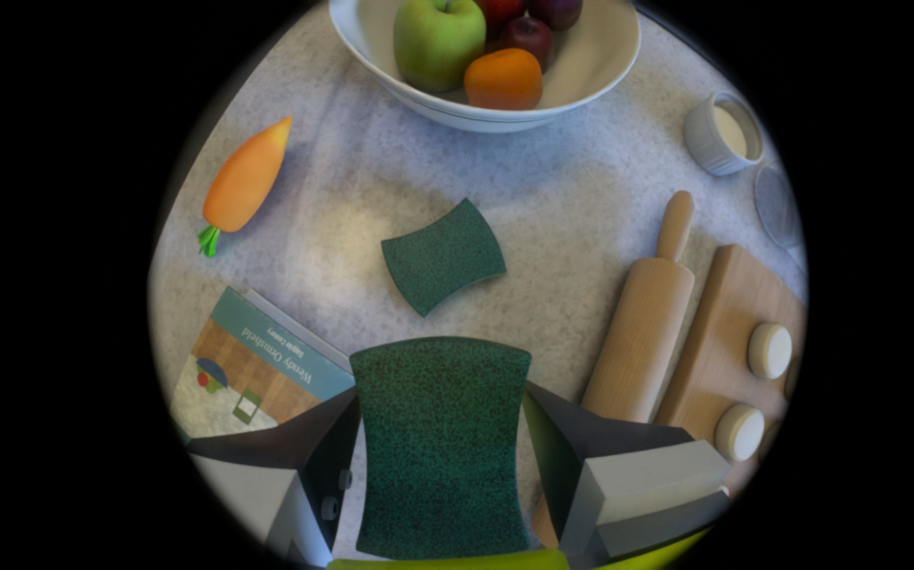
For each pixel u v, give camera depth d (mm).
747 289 272
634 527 58
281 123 210
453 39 187
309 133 245
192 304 228
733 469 266
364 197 250
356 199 249
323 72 248
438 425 104
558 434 83
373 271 249
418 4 174
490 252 233
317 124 246
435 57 196
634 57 181
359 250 248
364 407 103
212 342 200
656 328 221
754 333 266
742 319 270
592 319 272
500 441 105
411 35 186
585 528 63
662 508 61
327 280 244
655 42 294
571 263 271
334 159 247
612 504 57
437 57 196
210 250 222
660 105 290
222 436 68
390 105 255
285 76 243
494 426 105
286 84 243
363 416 103
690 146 286
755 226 302
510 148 267
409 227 254
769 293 276
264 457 63
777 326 251
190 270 228
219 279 232
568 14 204
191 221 229
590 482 63
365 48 202
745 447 240
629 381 220
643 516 60
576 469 70
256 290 236
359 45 191
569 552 70
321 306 243
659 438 75
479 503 102
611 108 282
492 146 265
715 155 267
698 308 284
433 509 101
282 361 207
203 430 196
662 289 225
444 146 259
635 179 282
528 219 267
